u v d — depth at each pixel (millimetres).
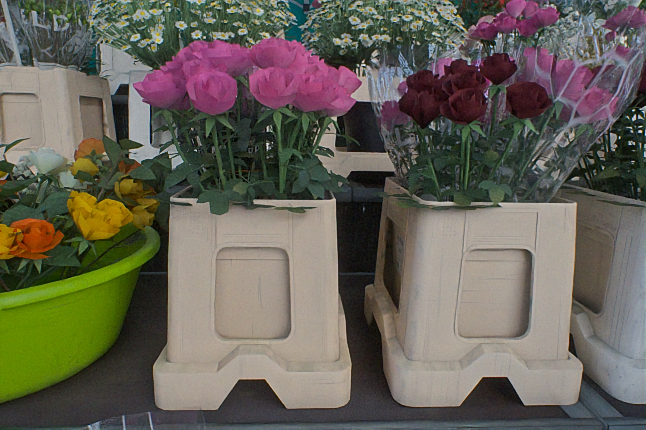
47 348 533
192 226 511
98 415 521
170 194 556
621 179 610
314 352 543
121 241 728
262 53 443
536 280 542
